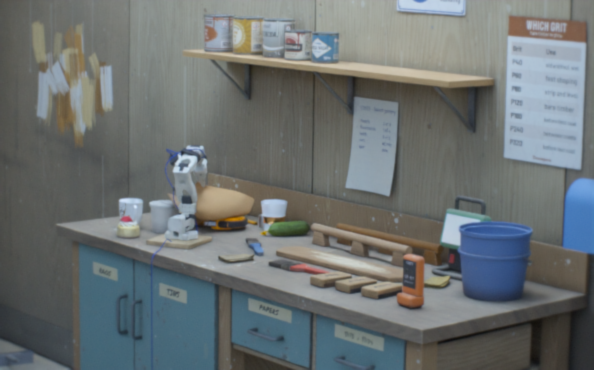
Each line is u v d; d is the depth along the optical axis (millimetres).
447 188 4879
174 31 5917
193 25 5822
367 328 4198
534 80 4559
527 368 4510
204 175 5248
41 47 6674
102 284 5240
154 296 5008
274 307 4558
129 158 6221
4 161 7006
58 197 6667
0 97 6989
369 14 5084
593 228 4220
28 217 6880
